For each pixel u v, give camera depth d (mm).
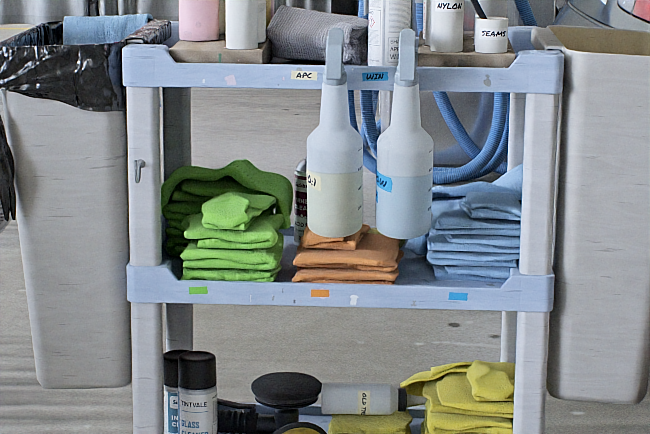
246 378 3541
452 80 2335
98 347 2485
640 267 2402
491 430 2602
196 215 2543
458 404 2596
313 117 7094
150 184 2402
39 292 2467
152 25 2594
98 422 3259
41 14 10117
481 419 2610
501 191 2609
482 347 3781
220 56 2361
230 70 2349
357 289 2415
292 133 6679
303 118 7065
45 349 2491
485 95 5797
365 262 2446
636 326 2427
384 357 3699
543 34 2534
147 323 2452
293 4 10073
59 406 3351
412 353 3730
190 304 2814
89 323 2475
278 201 2581
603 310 2423
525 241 2392
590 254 2402
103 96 2373
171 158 2749
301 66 2342
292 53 2472
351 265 2470
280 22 2470
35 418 3278
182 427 2552
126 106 2413
